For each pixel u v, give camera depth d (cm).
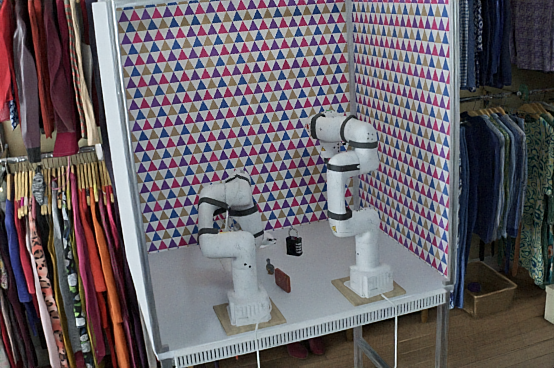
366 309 206.4
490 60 305.5
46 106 252.7
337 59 266.3
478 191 340.7
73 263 272.0
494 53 304.8
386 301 210.0
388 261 239.5
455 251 213.9
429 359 317.4
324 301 213.3
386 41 236.7
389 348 330.8
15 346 280.0
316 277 231.2
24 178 276.2
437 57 205.2
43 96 250.3
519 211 337.5
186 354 188.0
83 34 260.3
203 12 243.4
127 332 288.4
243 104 258.6
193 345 192.0
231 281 233.0
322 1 257.4
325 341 342.8
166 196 258.6
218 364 308.3
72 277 271.3
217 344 192.3
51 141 305.4
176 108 250.3
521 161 324.2
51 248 269.6
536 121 336.5
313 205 281.1
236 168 265.0
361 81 263.3
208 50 248.1
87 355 283.8
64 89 250.9
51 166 308.7
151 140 250.5
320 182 279.1
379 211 267.0
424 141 222.5
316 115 216.2
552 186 337.0
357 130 200.5
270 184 271.8
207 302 218.4
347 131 204.8
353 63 267.0
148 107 246.6
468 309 356.4
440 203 218.7
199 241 198.5
